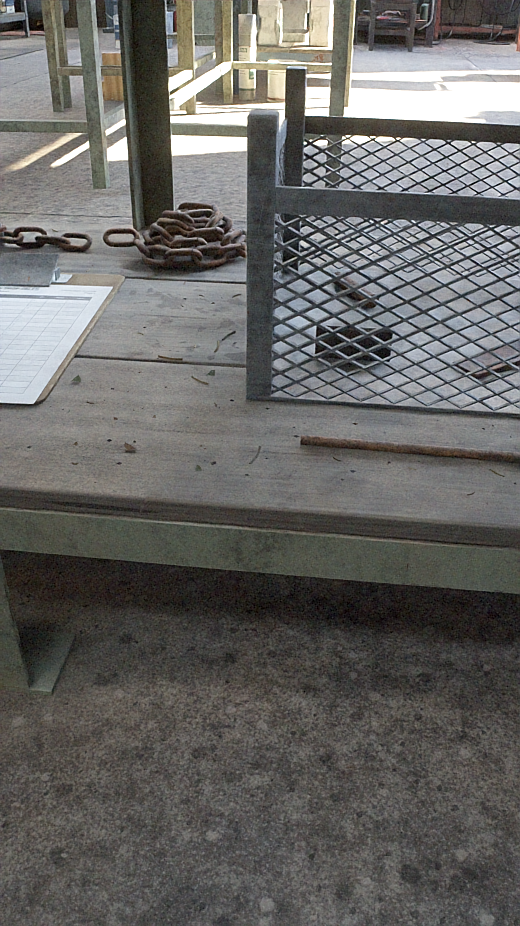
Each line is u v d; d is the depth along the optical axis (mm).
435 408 644
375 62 5321
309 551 546
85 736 628
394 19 6786
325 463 578
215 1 3572
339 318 610
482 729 638
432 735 633
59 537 566
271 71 3534
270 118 533
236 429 618
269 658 703
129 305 838
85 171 2335
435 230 1847
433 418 637
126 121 979
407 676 686
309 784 593
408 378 632
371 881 528
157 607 756
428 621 744
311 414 640
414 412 645
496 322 800
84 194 2098
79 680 677
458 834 558
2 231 994
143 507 543
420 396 660
